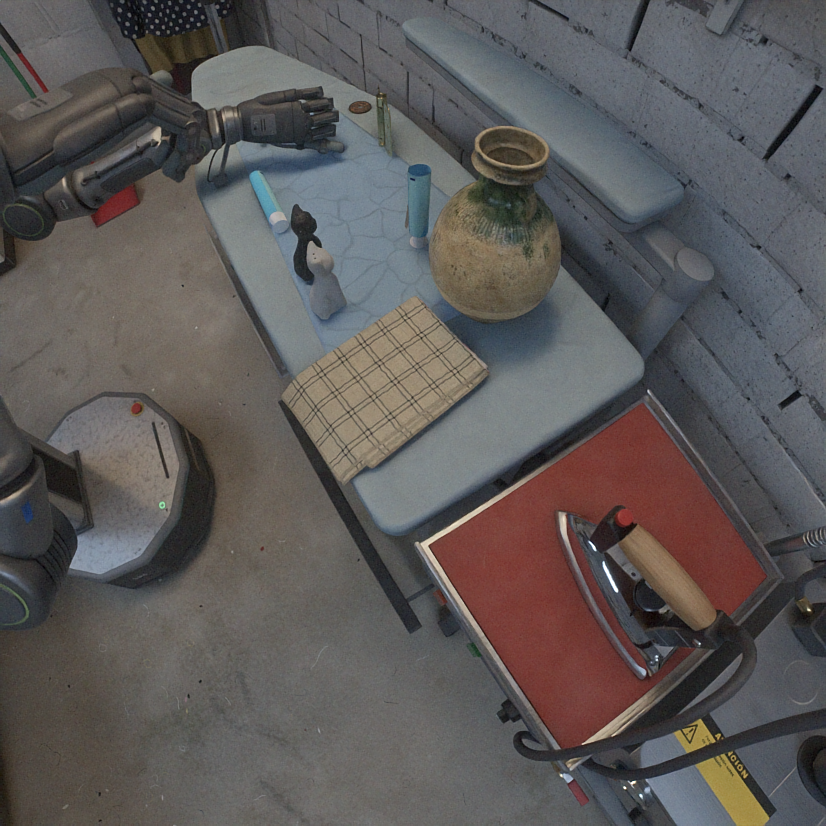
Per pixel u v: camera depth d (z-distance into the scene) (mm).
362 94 860
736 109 465
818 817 403
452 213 494
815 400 562
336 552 1406
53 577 356
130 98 265
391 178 748
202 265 1845
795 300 526
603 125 573
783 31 384
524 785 1130
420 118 1134
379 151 779
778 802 408
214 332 1712
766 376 630
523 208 455
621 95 600
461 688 1250
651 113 574
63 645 1252
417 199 597
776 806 407
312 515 1450
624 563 475
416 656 1288
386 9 960
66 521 395
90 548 1140
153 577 1268
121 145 2221
